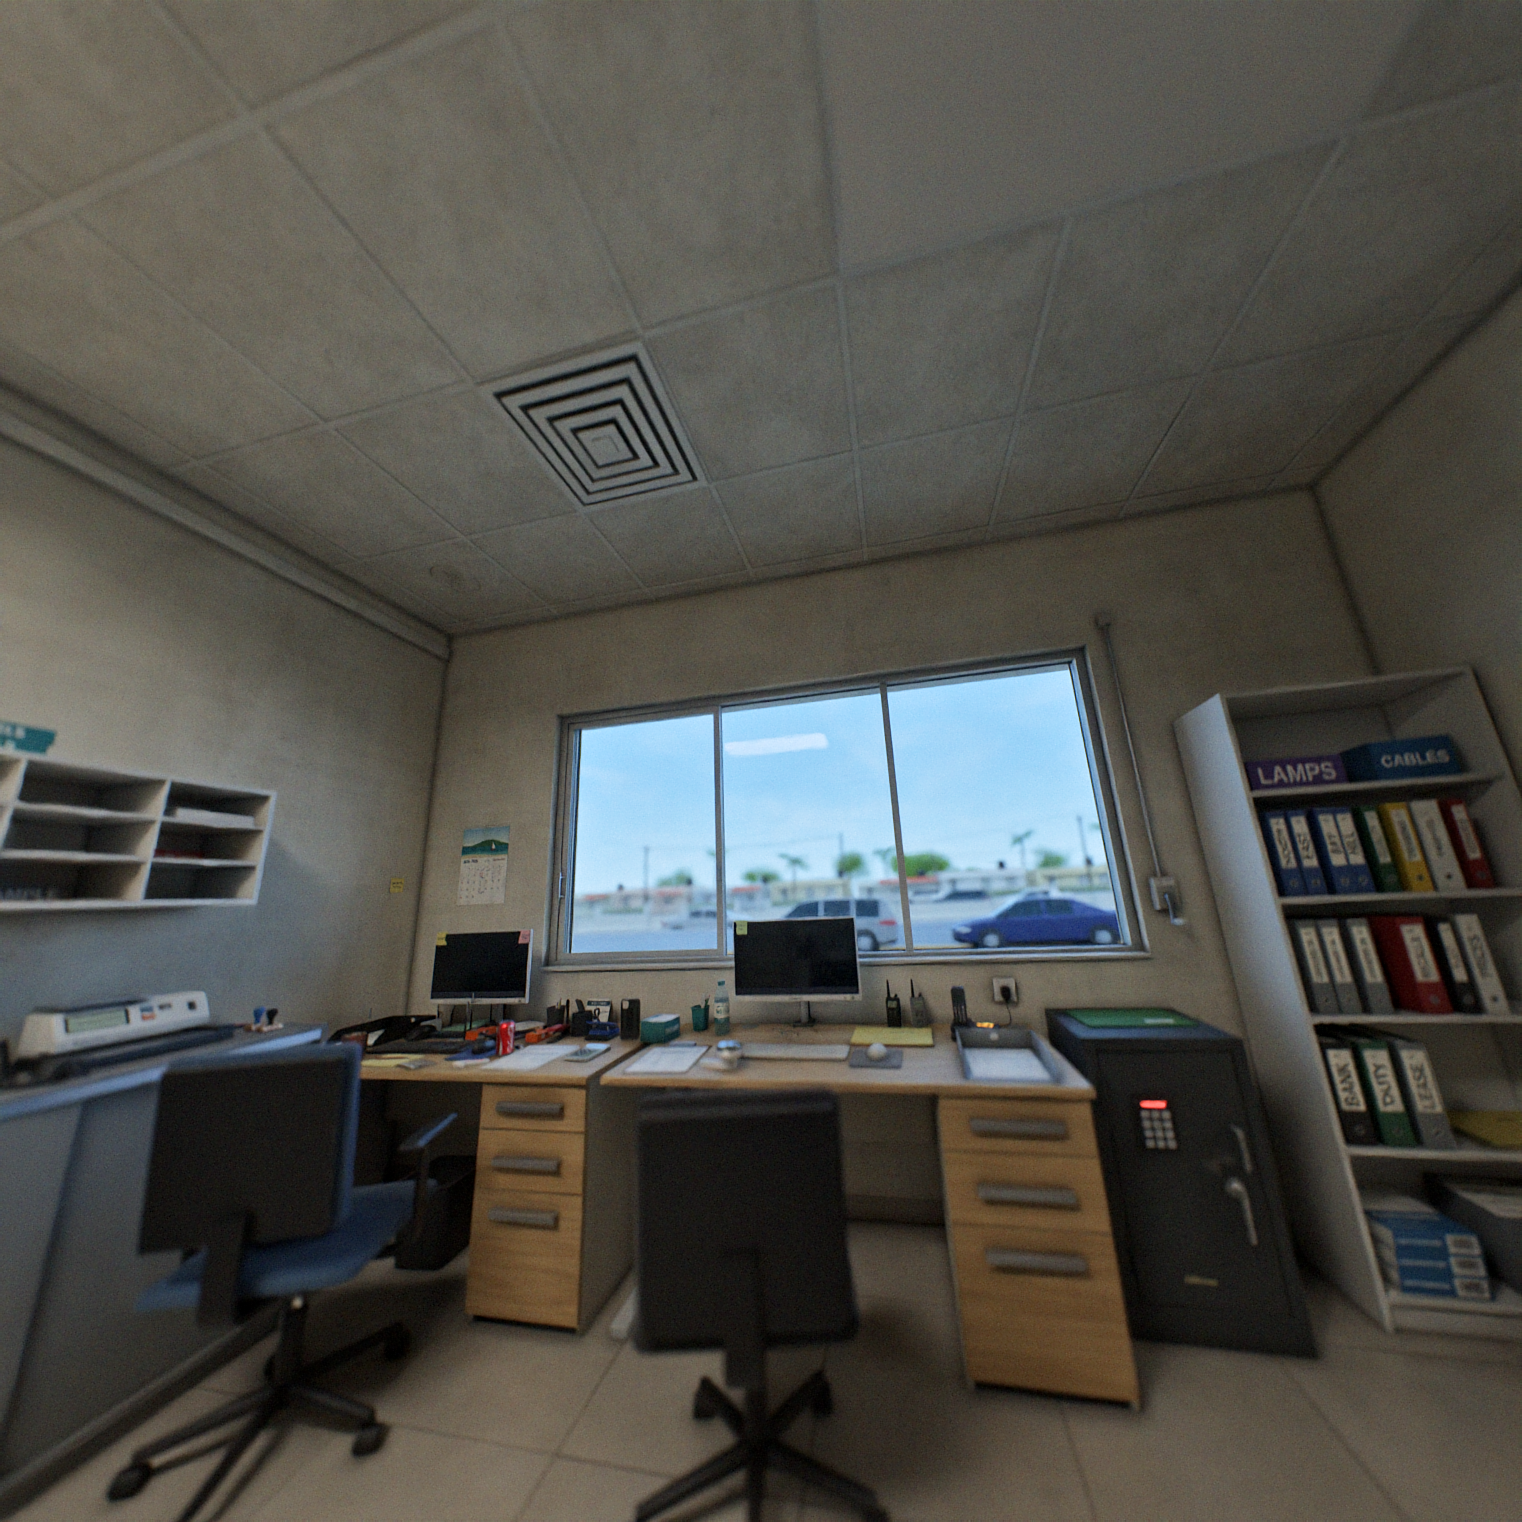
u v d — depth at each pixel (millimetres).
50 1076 1292
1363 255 1468
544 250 1366
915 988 2230
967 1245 1403
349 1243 1340
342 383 1680
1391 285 1548
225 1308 1159
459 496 2160
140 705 1861
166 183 1208
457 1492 1173
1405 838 1710
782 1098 1067
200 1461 1269
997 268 1456
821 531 2476
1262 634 2242
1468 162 1284
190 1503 1101
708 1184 1016
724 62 1074
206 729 2036
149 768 1868
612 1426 1304
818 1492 1138
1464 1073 1778
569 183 1240
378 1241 1366
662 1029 2074
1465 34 1085
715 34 1038
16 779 1394
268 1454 1277
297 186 1224
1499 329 1613
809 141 1192
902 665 2566
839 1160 1049
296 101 1095
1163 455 2130
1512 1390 1282
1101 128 1186
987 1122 1433
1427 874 1677
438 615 3016
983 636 2509
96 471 1782
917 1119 1961
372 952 2588
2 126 1111
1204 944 2040
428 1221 1932
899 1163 2099
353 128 1138
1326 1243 1654
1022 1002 2131
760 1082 1589
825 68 1079
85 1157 1336
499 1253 1664
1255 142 1222
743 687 2729
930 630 2574
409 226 1305
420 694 3003
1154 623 2350
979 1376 1337
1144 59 1089
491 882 2796
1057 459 2123
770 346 1632
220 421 1787
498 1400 1388
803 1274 992
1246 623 2266
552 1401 1378
